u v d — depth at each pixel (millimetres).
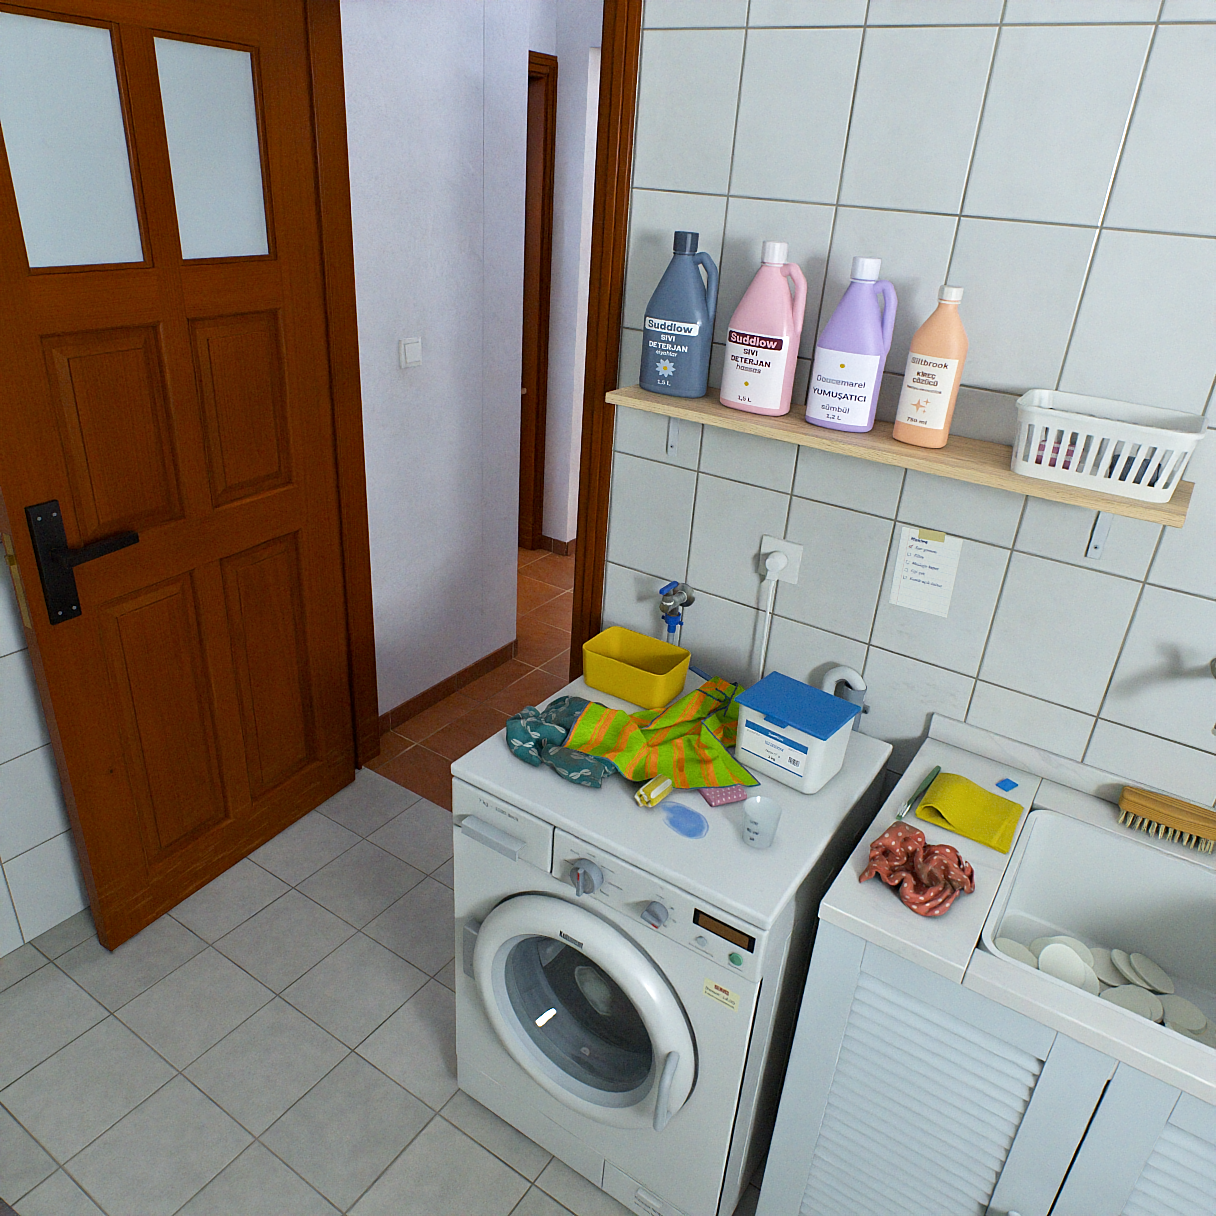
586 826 1440
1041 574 1522
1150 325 1323
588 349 1849
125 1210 1687
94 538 1904
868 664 1753
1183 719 1476
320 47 2092
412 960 2250
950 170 1398
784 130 1512
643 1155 1641
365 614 2754
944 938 1261
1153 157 1257
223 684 2290
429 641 3181
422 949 2283
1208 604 1401
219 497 2151
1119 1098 1172
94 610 1952
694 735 1669
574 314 4111
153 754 2165
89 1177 1736
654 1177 1645
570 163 3872
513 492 3338
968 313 1451
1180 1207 1180
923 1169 1409
